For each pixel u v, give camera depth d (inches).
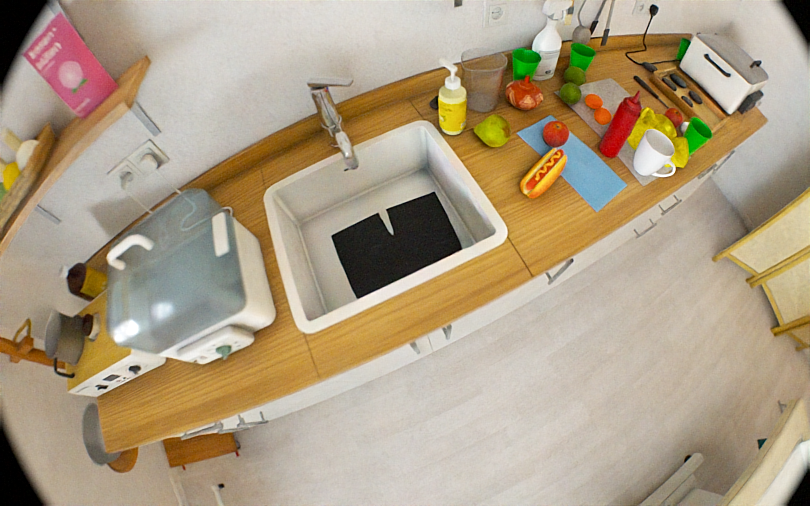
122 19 11.15
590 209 24.19
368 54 25.45
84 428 25.15
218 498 41.42
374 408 51.45
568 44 31.92
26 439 15.68
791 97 28.48
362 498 44.61
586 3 26.88
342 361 21.14
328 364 21.12
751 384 41.08
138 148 20.34
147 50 14.47
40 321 25.12
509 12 26.09
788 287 37.83
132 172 21.59
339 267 31.05
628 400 46.59
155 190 25.34
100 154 18.11
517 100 27.64
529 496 42.15
